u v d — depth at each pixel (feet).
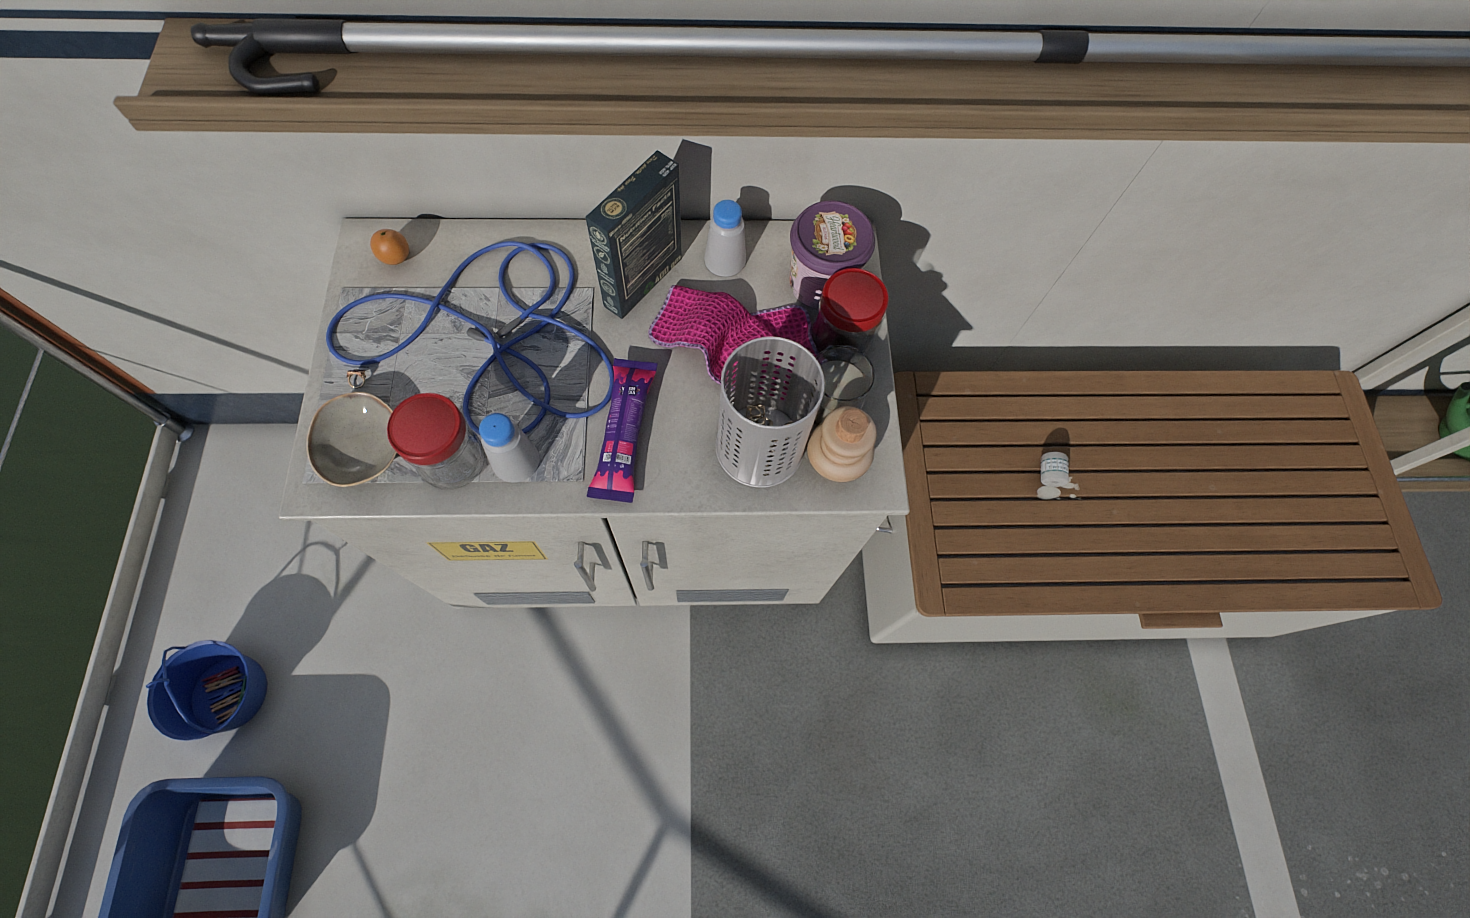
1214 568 4.198
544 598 4.837
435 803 4.858
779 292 3.540
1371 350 5.087
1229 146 3.328
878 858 4.818
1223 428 4.531
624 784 4.936
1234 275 4.243
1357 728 5.217
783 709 5.143
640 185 2.967
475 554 3.812
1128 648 5.375
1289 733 5.190
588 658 5.231
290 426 5.817
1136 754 5.106
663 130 2.545
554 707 5.102
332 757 4.941
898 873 4.789
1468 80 2.734
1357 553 4.259
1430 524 5.810
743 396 3.167
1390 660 5.403
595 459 3.192
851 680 5.230
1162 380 4.644
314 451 3.085
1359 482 4.425
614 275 3.140
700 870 4.760
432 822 4.816
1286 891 4.823
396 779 4.904
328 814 4.814
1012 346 4.940
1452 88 2.716
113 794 4.818
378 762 4.939
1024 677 5.275
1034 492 4.335
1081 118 2.533
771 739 5.068
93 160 3.270
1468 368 5.362
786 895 4.723
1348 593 4.168
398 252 3.423
